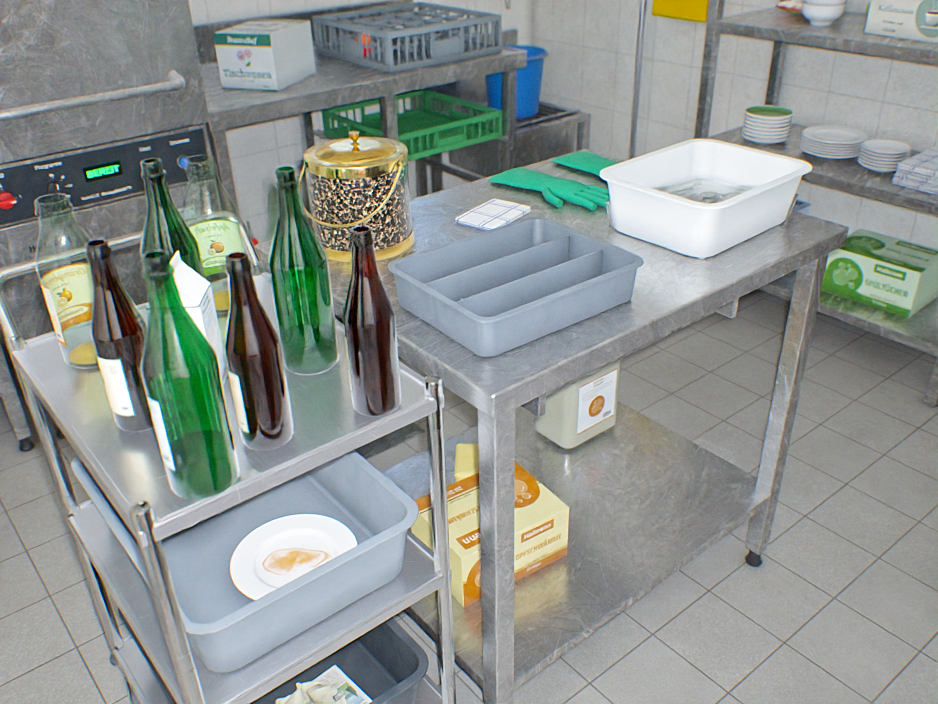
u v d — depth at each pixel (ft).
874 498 7.406
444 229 5.441
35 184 7.269
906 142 9.363
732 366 9.356
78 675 5.979
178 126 7.832
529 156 12.089
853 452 7.976
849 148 8.886
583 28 12.407
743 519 6.191
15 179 7.155
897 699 5.656
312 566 4.433
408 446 8.221
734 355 9.559
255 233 11.527
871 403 8.671
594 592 5.555
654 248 5.102
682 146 5.668
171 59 7.565
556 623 5.338
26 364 4.179
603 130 12.770
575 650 6.066
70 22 6.946
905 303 8.805
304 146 11.223
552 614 5.402
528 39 13.263
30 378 4.066
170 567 4.487
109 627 5.334
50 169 7.299
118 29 7.196
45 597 6.627
